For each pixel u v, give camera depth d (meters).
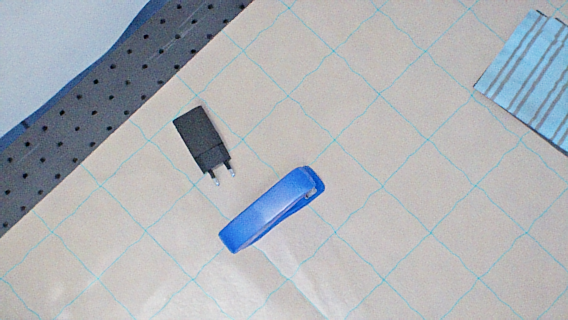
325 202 0.911
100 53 0.944
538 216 0.903
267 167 0.920
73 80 1.799
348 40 0.949
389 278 0.893
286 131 0.929
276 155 0.923
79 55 0.914
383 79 0.938
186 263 0.899
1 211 0.915
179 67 0.947
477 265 0.894
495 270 0.893
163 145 0.927
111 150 0.926
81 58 0.922
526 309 0.884
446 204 0.909
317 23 0.954
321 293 0.890
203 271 0.897
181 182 0.918
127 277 0.897
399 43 0.949
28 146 0.943
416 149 0.922
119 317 0.888
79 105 0.939
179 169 0.921
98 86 0.944
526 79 0.928
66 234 0.908
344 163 0.920
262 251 0.901
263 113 0.933
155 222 0.909
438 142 0.923
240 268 0.896
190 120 0.906
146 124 0.933
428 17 0.955
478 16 0.954
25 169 0.925
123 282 0.896
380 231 0.904
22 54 0.826
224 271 0.896
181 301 0.891
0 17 0.751
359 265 0.896
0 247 0.906
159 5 1.832
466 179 0.914
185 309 0.889
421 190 0.912
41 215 0.913
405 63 0.943
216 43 0.952
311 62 0.945
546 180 0.913
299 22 0.955
